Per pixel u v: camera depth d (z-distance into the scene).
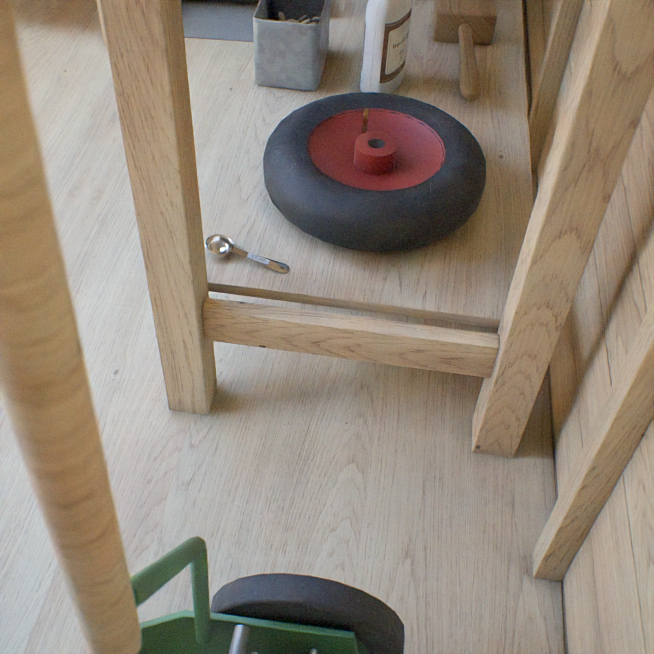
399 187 1.107
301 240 1.121
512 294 0.962
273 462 1.127
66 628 0.962
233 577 1.012
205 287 1.048
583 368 1.042
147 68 0.773
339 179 1.115
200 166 1.576
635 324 0.854
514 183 1.223
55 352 0.238
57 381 0.247
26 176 0.196
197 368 1.099
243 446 1.143
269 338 1.059
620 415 0.768
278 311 1.040
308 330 1.037
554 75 1.438
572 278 0.886
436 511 1.083
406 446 1.152
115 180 1.539
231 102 1.731
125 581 0.367
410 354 1.042
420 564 1.031
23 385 0.244
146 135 0.830
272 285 1.060
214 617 0.802
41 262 0.215
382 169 1.138
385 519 1.073
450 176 1.094
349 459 1.134
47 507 0.299
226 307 1.042
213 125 1.671
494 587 1.013
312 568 1.023
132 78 0.783
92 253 1.401
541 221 0.838
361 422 1.177
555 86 1.453
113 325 1.290
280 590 0.787
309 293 1.052
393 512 1.080
